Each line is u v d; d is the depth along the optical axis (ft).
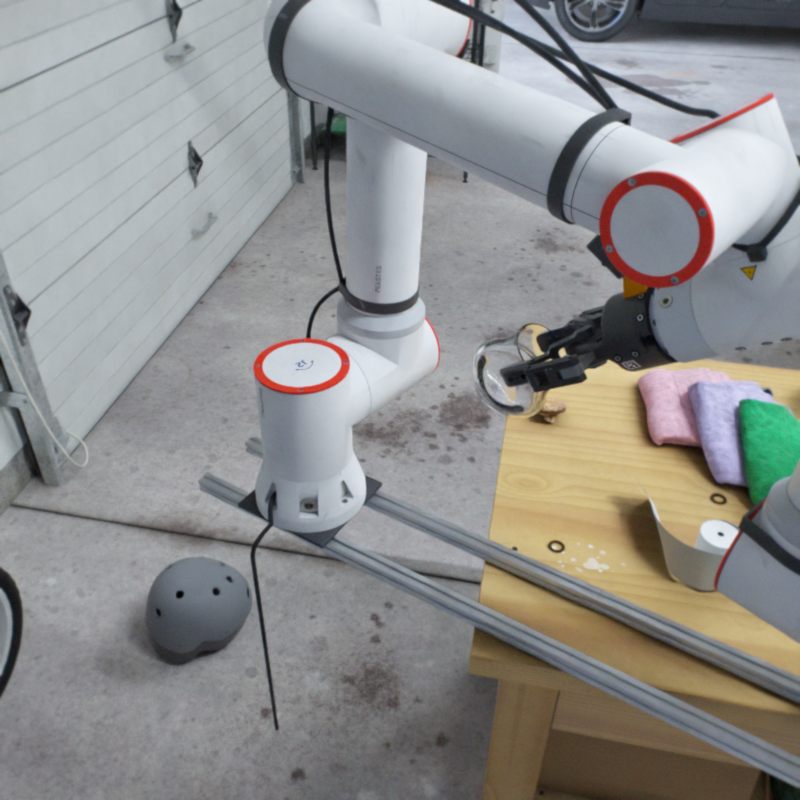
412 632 6.423
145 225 9.000
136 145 8.577
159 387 9.133
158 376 9.311
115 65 7.974
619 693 2.797
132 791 5.358
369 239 2.999
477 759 5.562
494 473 7.988
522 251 12.080
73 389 7.993
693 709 2.706
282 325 10.266
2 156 6.513
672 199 1.651
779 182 1.870
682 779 4.171
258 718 5.799
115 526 7.347
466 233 12.583
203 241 10.598
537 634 2.949
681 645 2.964
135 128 8.511
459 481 7.887
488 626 3.002
